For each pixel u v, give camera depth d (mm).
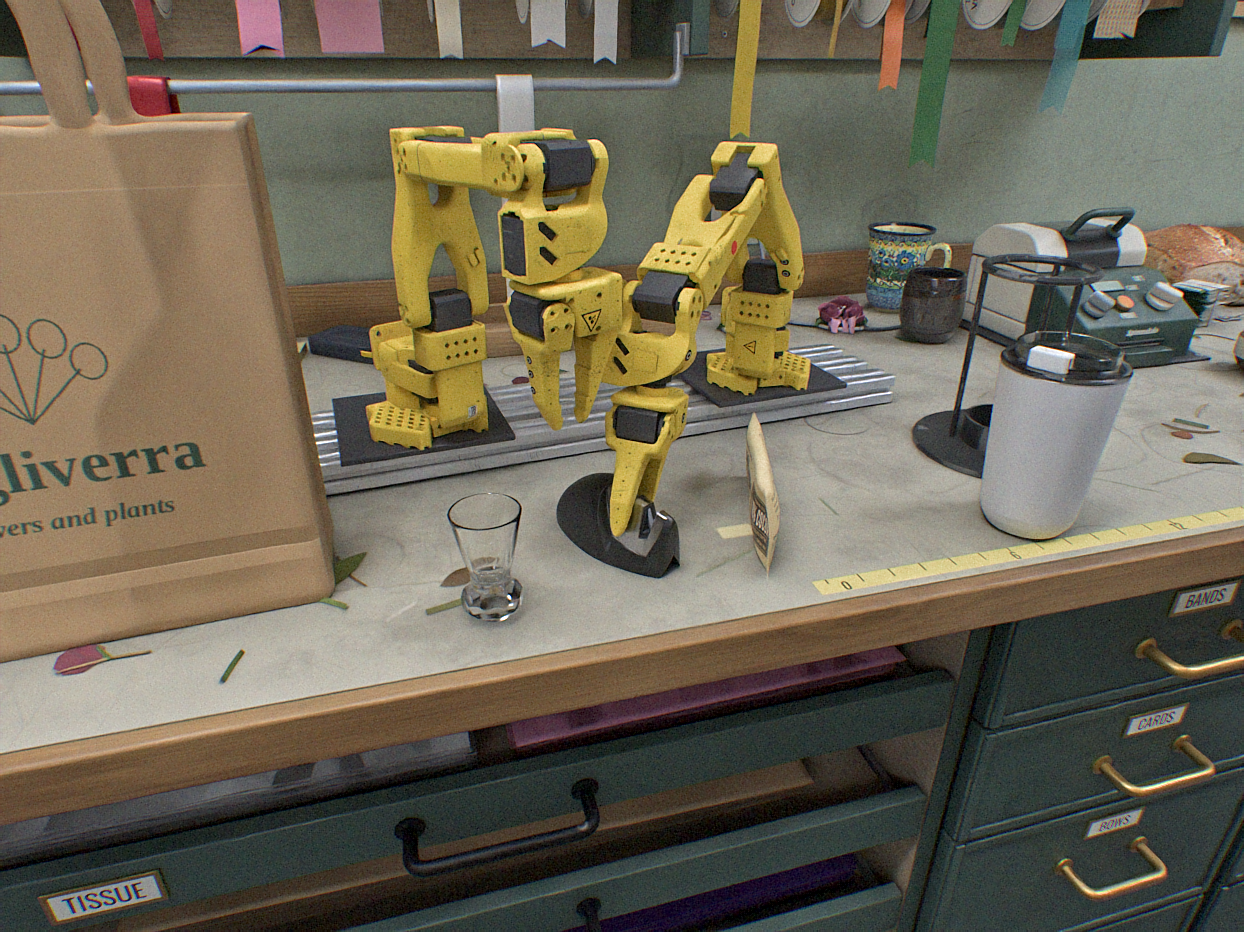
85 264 403
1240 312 1163
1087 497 657
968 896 782
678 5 841
